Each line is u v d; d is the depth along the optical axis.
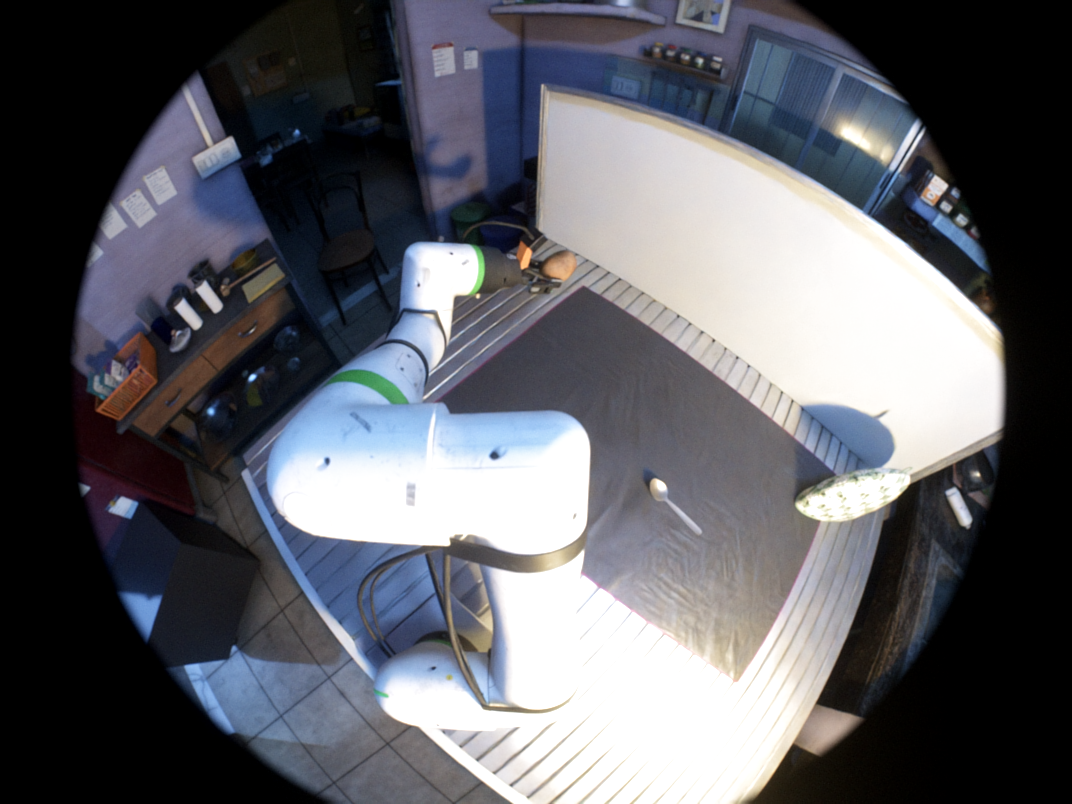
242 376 1.626
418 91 1.439
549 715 0.338
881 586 0.611
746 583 0.647
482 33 1.367
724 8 0.806
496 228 2.072
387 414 0.262
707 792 0.370
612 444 0.843
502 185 2.494
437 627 0.593
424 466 0.234
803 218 0.589
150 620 0.583
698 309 1.012
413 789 0.767
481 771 0.423
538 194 1.124
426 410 0.268
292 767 0.721
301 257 2.524
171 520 0.888
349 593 0.622
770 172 0.576
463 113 1.763
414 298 0.591
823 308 0.684
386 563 0.320
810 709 0.443
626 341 1.014
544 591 0.274
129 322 0.928
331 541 0.682
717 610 0.619
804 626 0.568
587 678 0.551
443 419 0.276
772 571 0.656
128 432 0.954
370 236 1.865
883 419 0.681
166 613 0.645
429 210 2.214
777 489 0.772
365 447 0.237
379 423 0.252
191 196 0.914
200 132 0.774
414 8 1.017
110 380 0.721
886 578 0.612
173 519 0.915
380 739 0.889
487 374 0.940
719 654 0.560
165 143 0.681
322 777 0.726
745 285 0.833
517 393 0.912
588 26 1.265
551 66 1.615
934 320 0.448
